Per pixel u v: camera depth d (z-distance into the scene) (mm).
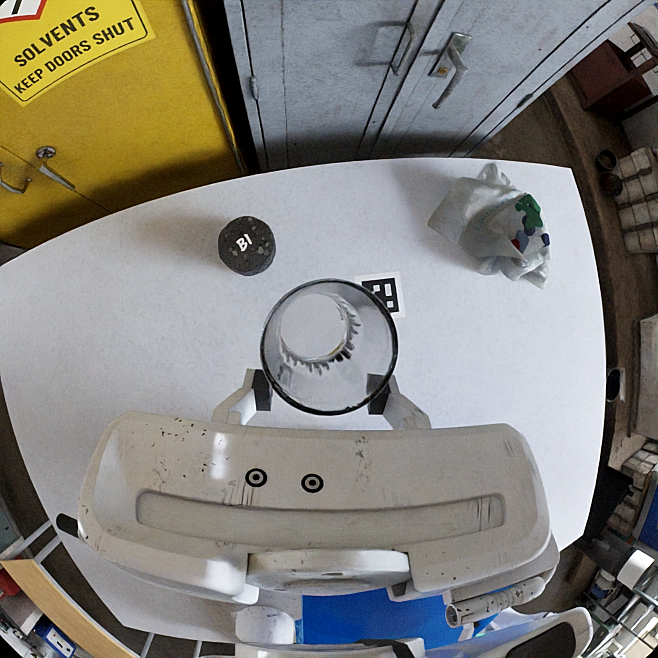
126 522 78
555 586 1676
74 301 528
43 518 1212
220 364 567
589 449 674
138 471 98
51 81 214
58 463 517
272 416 578
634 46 825
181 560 66
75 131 359
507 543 84
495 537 87
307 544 88
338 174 589
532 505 97
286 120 554
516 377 634
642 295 1578
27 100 213
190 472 103
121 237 541
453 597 78
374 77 444
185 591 77
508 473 112
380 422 600
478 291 621
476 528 94
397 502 102
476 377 622
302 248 582
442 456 120
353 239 592
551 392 648
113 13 165
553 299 646
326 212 587
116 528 72
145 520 84
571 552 1671
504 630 67
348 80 448
